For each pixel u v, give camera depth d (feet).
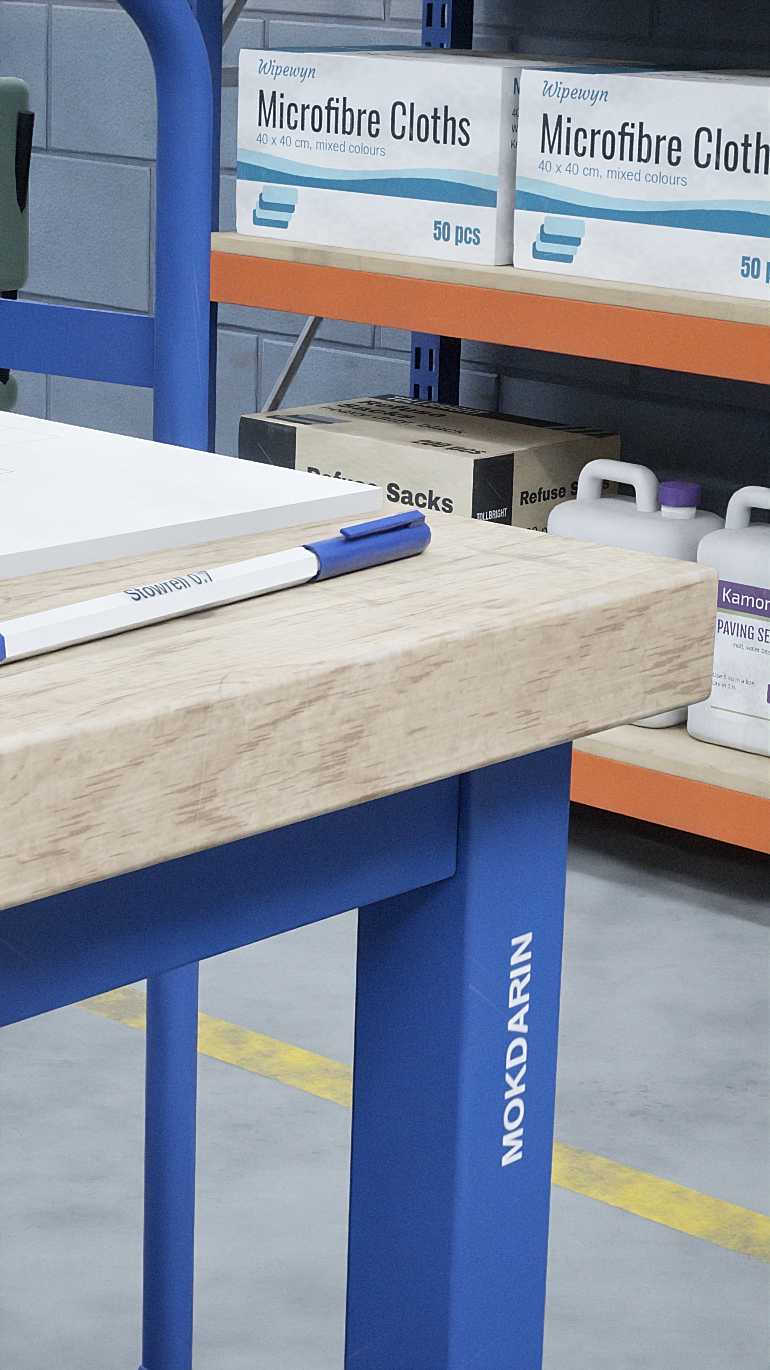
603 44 12.746
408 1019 2.558
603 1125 8.932
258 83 11.724
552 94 10.846
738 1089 9.238
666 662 2.485
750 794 10.587
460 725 2.293
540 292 10.821
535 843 2.536
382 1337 2.645
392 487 11.630
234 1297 7.760
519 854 2.521
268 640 2.218
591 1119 8.973
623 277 10.778
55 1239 8.062
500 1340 2.637
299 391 14.247
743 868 11.376
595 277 10.860
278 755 2.141
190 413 4.451
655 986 10.099
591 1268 7.990
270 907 2.318
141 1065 9.278
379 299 11.332
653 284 10.697
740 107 10.329
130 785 2.032
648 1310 7.761
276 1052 9.413
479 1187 2.569
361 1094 2.610
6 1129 8.767
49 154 15.116
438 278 11.124
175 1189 4.761
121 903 2.192
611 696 2.435
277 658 2.166
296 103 11.615
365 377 13.956
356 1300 2.658
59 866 1.996
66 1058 9.315
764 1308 7.792
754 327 10.240
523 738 2.357
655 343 10.524
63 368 4.579
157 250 4.409
